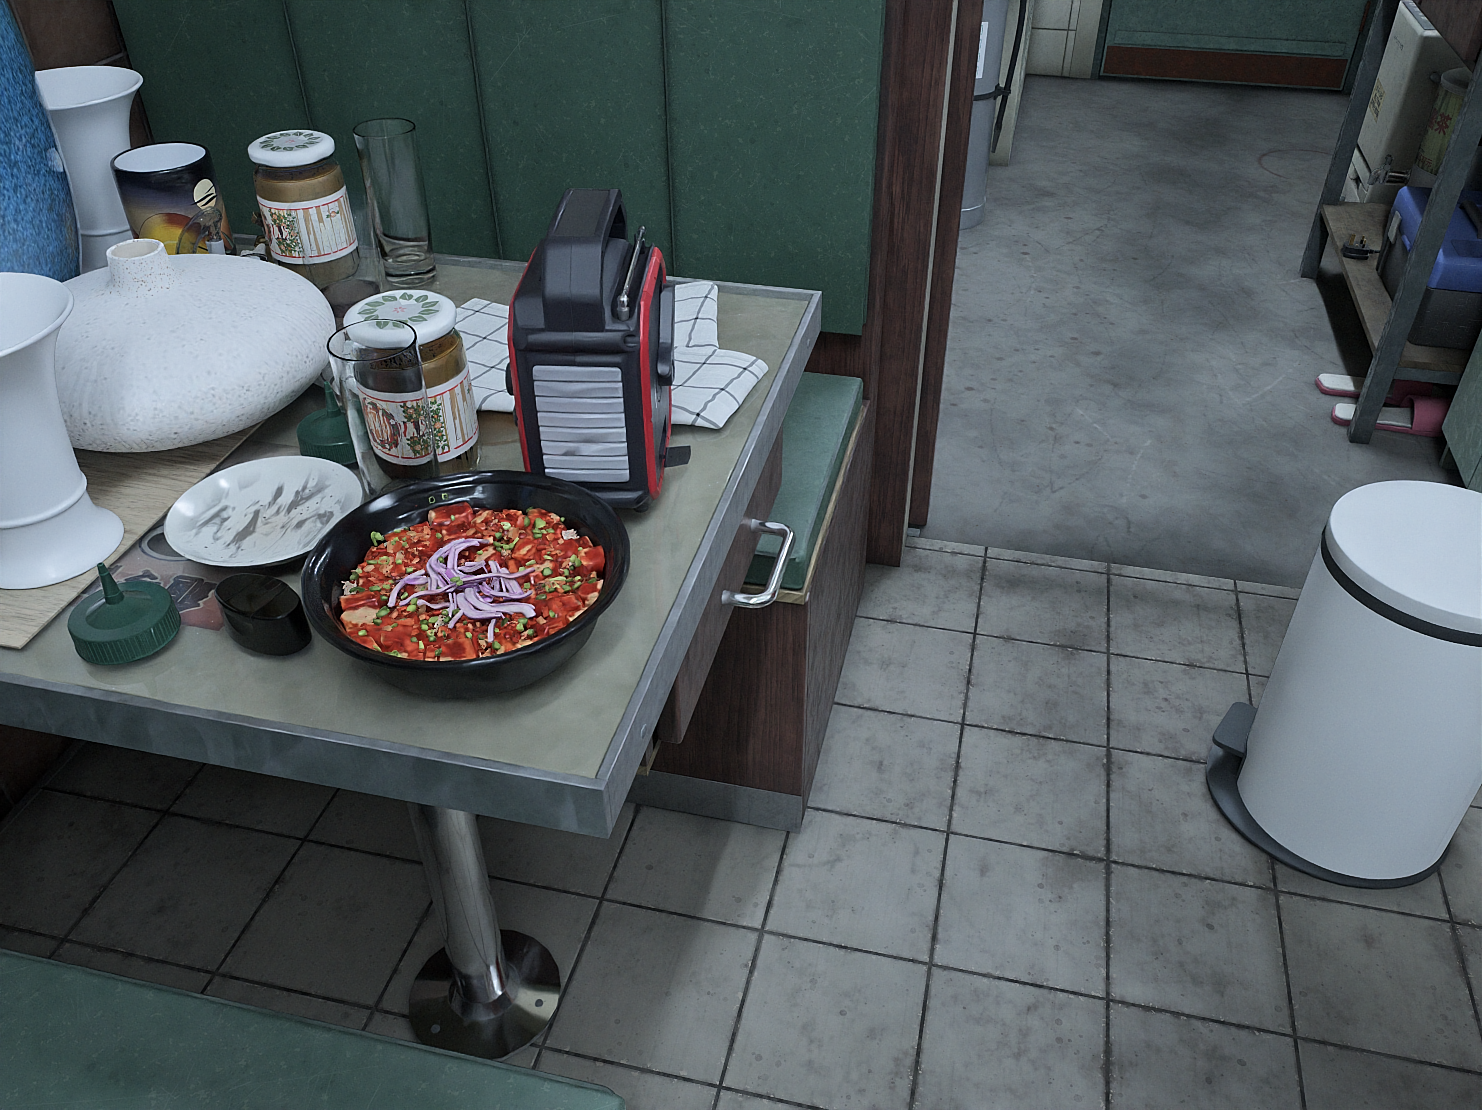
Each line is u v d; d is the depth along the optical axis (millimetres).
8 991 862
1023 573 1974
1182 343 2614
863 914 1449
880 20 1324
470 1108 793
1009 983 1374
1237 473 2208
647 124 1452
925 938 1422
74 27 1483
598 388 726
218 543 773
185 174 1031
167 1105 795
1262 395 2434
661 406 815
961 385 2469
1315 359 2555
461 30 1435
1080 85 4112
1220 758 1634
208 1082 808
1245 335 2643
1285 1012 1344
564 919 1444
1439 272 2128
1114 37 4083
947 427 2339
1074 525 2080
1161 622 1876
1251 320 2701
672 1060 1301
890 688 1759
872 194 1461
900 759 1648
